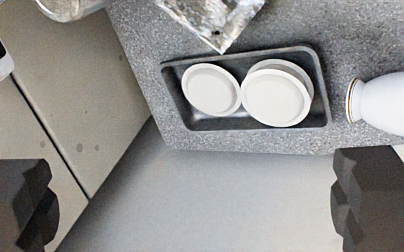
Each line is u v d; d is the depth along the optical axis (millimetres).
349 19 510
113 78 708
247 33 575
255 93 570
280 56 574
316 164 688
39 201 90
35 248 83
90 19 661
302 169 689
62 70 613
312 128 594
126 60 737
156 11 609
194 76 626
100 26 680
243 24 482
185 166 783
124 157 861
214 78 613
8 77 537
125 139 737
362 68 543
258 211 651
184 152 815
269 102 569
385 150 81
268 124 609
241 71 614
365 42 520
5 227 77
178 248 643
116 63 714
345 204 84
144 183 781
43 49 583
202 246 632
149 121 935
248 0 462
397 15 486
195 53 629
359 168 77
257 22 559
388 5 483
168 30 622
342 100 584
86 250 697
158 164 811
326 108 565
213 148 743
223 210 673
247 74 598
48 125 593
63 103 615
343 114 597
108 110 698
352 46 530
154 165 812
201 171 759
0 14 526
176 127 745
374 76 544
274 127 623
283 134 662
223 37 503
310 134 642
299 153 674
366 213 73
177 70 658
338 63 552
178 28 613
